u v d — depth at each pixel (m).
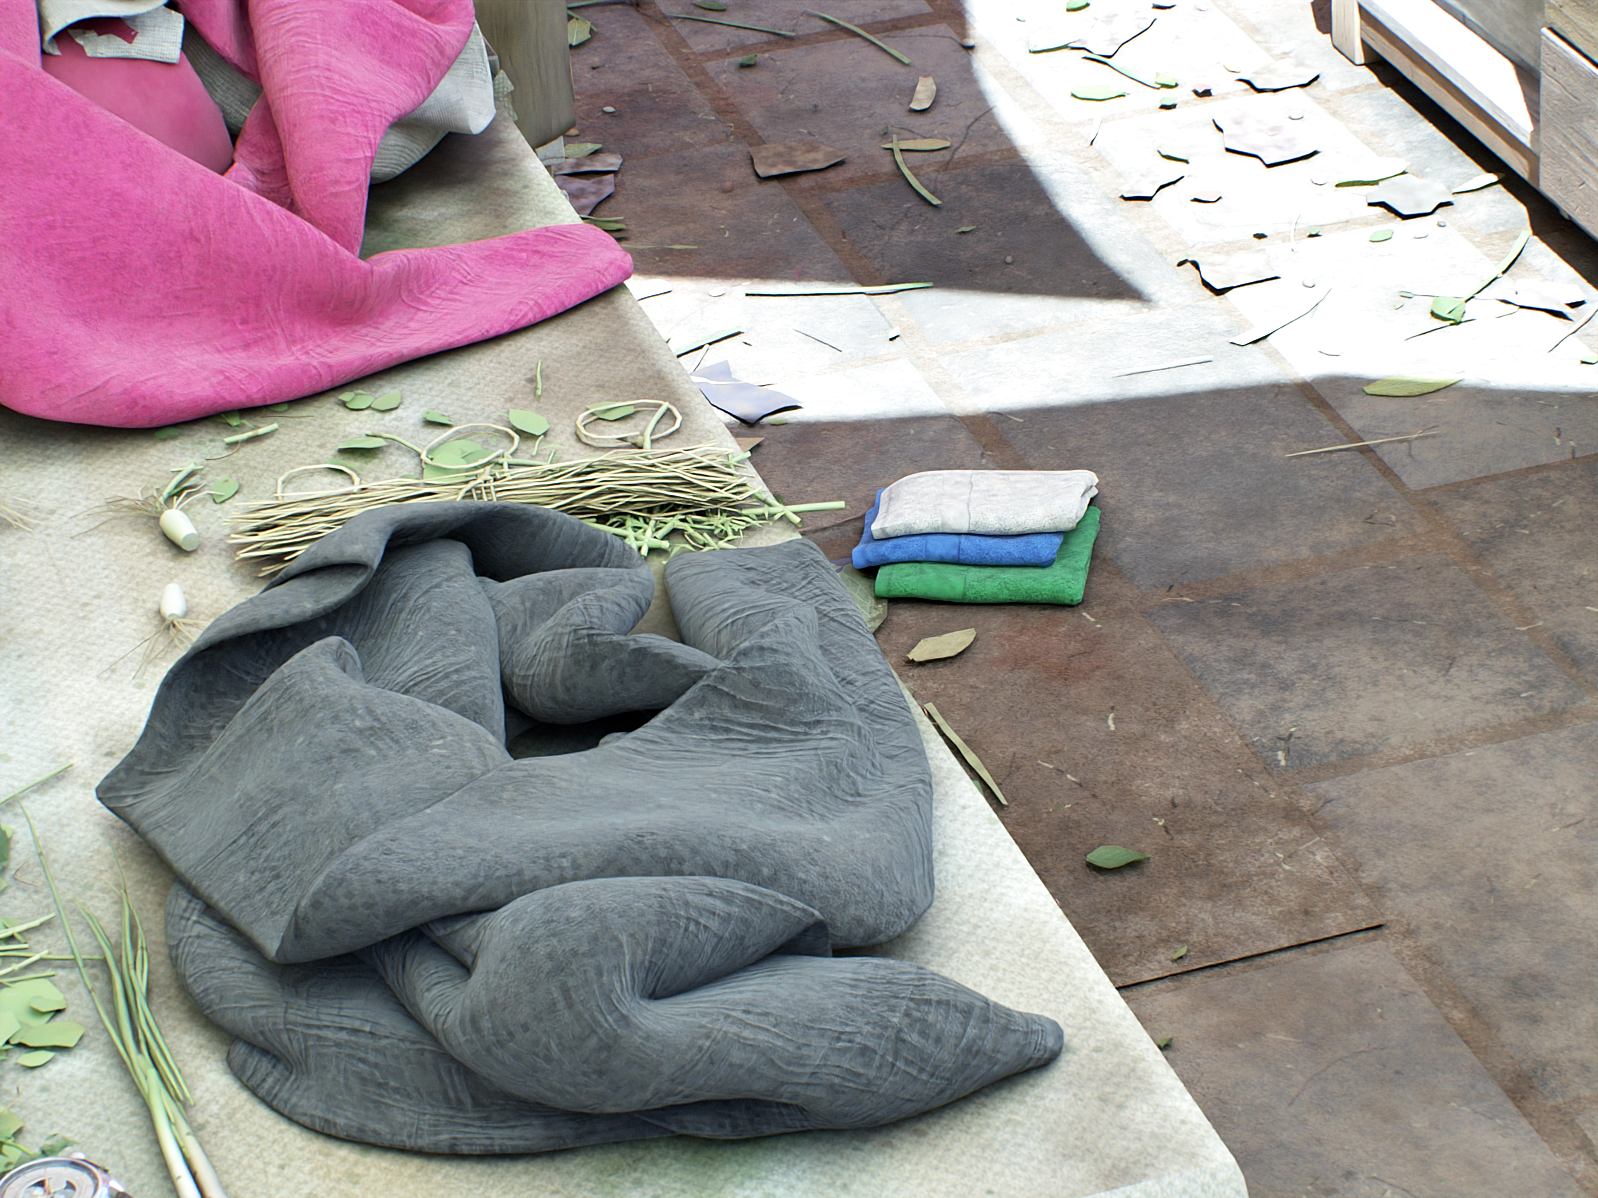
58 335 2.210
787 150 4.395
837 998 1.693
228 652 1.943
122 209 2.231
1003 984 1.787
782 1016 1.676
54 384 2.201
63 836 1.923
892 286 4.127
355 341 2.291
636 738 1.857
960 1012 1.703
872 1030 1.684
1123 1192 1.670
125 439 2.234
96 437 2.238
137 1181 1.710
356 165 2.290
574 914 1.674
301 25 2.322
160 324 2.248
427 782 1.788
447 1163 1.708
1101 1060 1.738
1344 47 4.511
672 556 2.099
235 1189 1.702
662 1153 1.705
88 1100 1.758
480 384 2.262
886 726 1.939
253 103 2.374
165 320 2.249
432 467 2.182
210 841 1.828
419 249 2.343
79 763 1.974
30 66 2.234
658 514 2.122
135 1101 1.755
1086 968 1.793
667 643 1.943
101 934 1.848
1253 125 4.376
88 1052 1.785
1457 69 4.263
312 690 1.845
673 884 1.694
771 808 1.809
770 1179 1.688
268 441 2.222
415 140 2.447
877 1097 1.683
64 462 2.217
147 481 2.194
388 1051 1.730
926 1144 1.700
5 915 1.873
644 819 1.749
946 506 3.651
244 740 1.858
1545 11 4.005
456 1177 1.700
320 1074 1.733
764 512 2.121
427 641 1.909
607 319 2.315
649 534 2.109
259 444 2.220
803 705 1.874
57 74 2.268
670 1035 1.660
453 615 1.920
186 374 2.232
